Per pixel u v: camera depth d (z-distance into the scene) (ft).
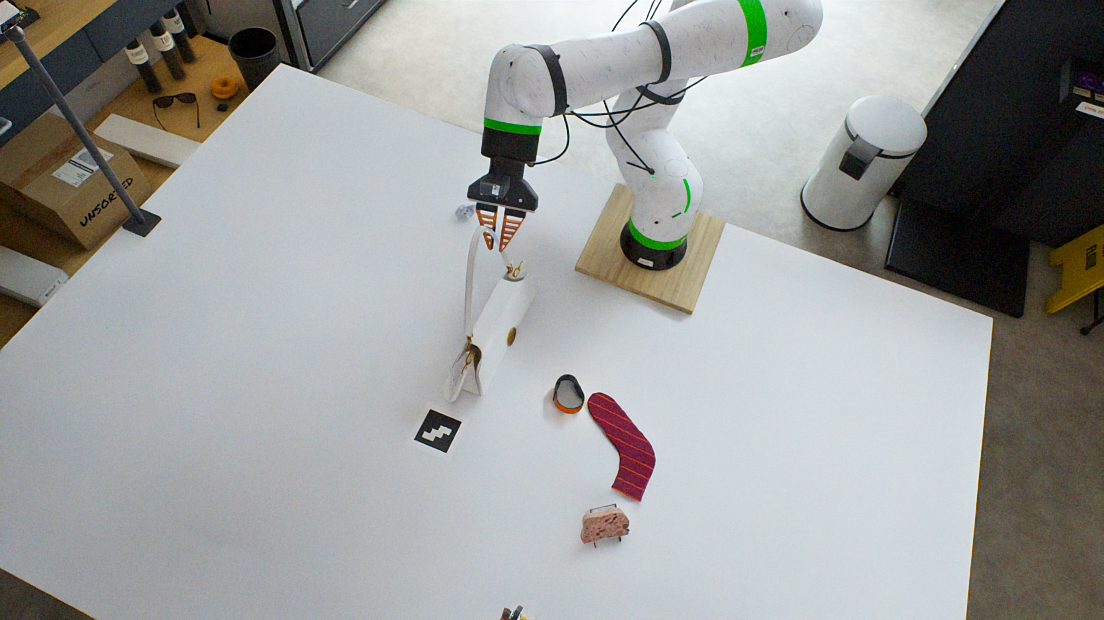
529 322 5.022
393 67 9.747
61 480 4.253
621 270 5.237
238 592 3.981
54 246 7.261
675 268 5.275
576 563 4.169
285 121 5.921
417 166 5.740
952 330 5.191
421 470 4.411
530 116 3.924
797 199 8.883
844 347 5.061
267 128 5.867
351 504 4.276
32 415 4.456
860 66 10.327
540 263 5.299
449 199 5.576
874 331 5.148
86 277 5.011
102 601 3.917
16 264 6.810
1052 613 6.407
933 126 8.132
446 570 4.107
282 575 4.042
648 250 5.126
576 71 3.473
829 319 5.181
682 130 9.417
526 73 3.437
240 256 5.180
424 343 4.886
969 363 5.050
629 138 4.912
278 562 4.077
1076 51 6.901
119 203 7.327
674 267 5.279
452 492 4.349
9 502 4.169
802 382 4.892
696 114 9.595
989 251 8.486
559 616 4.010
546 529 4.263
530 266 5.280
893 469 4.592
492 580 4.092
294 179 5.594
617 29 10.459
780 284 5.323
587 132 9.296
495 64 3.850
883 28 10.836
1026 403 7.532
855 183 7.965
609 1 10.804
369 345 4.853
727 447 4.608
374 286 5.108
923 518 4.431
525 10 10.572
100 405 4.516
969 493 4.535
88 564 4.014
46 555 4.026
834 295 5.297
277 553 4.103
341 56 9.805
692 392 4.804
